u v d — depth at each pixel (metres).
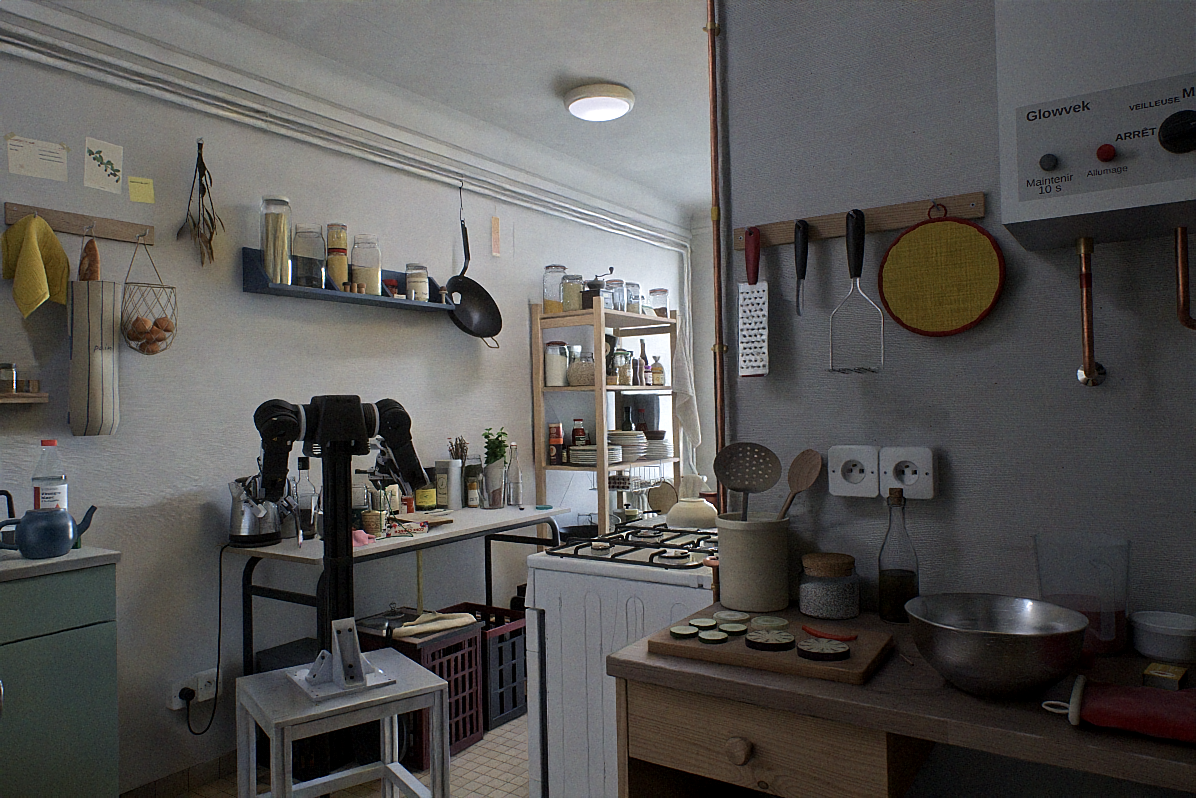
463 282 3.700
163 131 2.604
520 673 3.172
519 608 3.688
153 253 2.567
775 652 1.086
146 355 2.540
